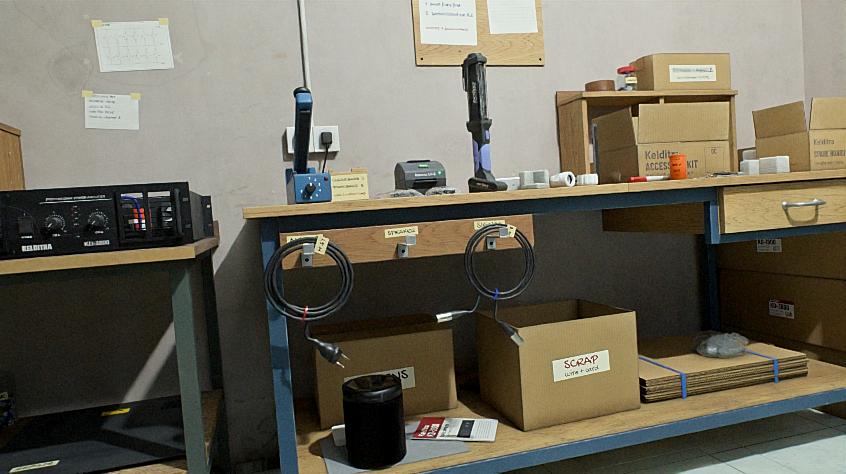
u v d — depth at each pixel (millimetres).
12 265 1123
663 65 2191
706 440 1903
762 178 1583
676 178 1540
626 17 2355
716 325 2422
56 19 1798
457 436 1535
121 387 1879
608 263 2365
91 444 1449
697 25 2450
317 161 2031
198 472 1288
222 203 1948
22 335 1798
